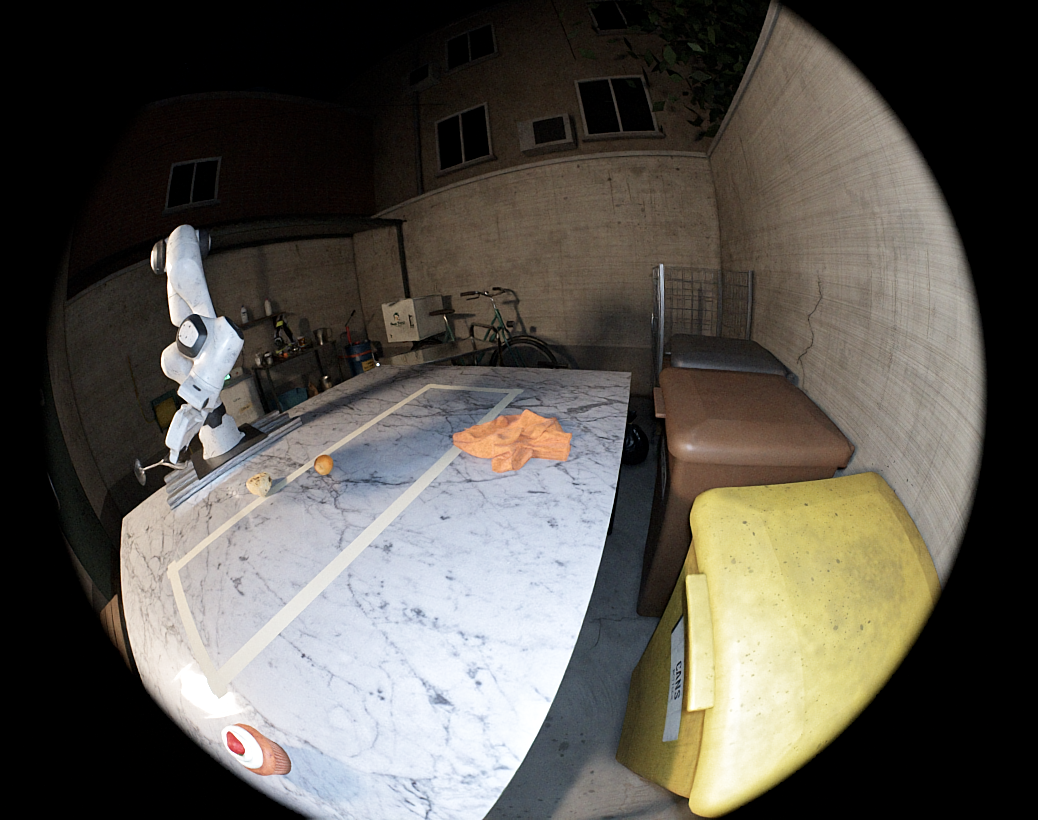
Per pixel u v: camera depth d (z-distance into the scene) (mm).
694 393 669
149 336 1168
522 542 400
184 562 250
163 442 1367
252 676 130
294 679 158
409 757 104
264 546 361
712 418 542
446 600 311
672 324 2366
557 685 195
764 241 1061
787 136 472
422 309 2730
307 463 632
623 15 1488
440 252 3011
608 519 420
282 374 2792
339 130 3386
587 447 617
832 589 132
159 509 354
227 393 1815
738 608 188
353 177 4094
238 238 1700
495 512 465
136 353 1033
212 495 470
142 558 180
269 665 160
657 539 691
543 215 2443
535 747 422
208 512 409
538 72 2675
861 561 130
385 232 3187
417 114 3559
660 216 2036
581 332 2755
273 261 2439
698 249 2010
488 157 3554
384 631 259
